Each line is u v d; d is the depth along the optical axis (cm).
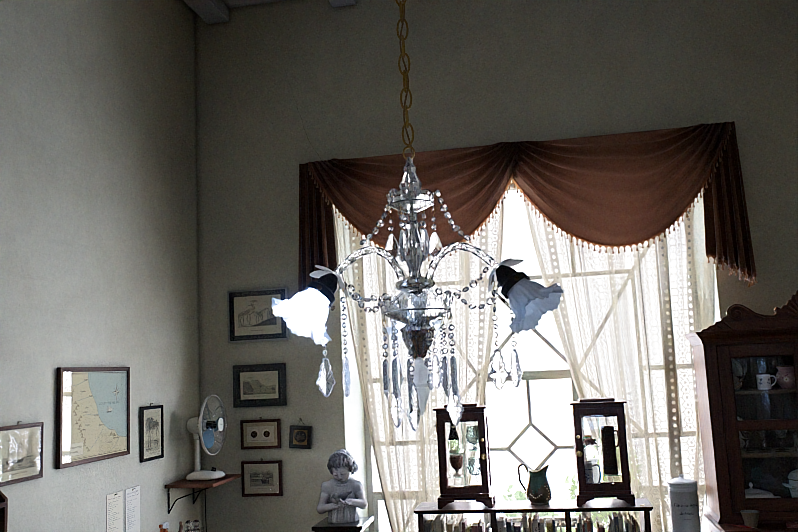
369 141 516.1
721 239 448.8
